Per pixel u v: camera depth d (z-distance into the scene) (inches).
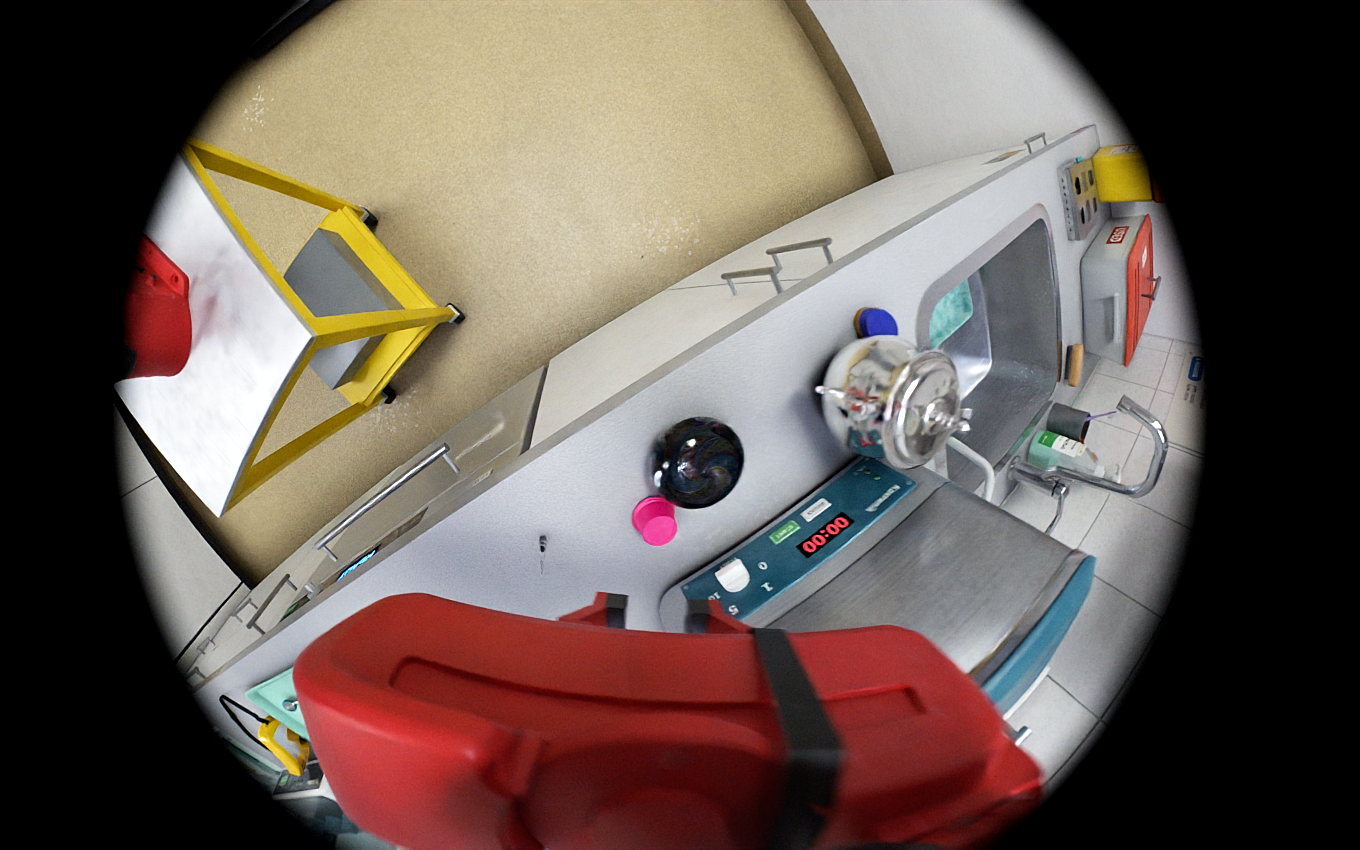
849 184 48.52
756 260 29.12
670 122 40.31
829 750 1.97
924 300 14.38
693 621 5.75
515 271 41.53
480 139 35.45
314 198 22.41
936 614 8.05
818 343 13.60
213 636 26.48
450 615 4.03
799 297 12.86
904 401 9.64
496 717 2.59
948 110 30.67
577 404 18.39
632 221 43.24
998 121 25.82
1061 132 19.83
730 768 2.05
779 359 13.35
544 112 36.33
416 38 28.08
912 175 35.53
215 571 32.35
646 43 35.89
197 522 33.89
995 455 20.98
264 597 25.00
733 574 12.69
